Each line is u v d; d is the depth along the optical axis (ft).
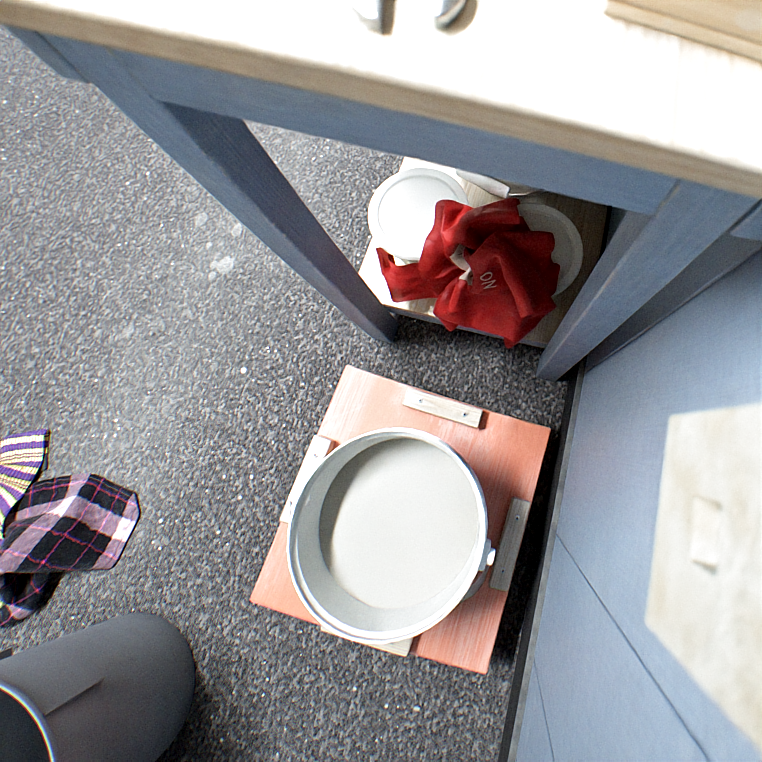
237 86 0.642
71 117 2.973
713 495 0.372
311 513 1.745
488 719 1.987
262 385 2.478
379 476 1.928
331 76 0.481
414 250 2.018
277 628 2.016
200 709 1.829
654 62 0.529
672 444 0.484
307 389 2.510
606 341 2.089
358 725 1.902
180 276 2.651
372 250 2.482
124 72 0.659
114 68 0.654
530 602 2.139
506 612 2.197
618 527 1.248
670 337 1.240
